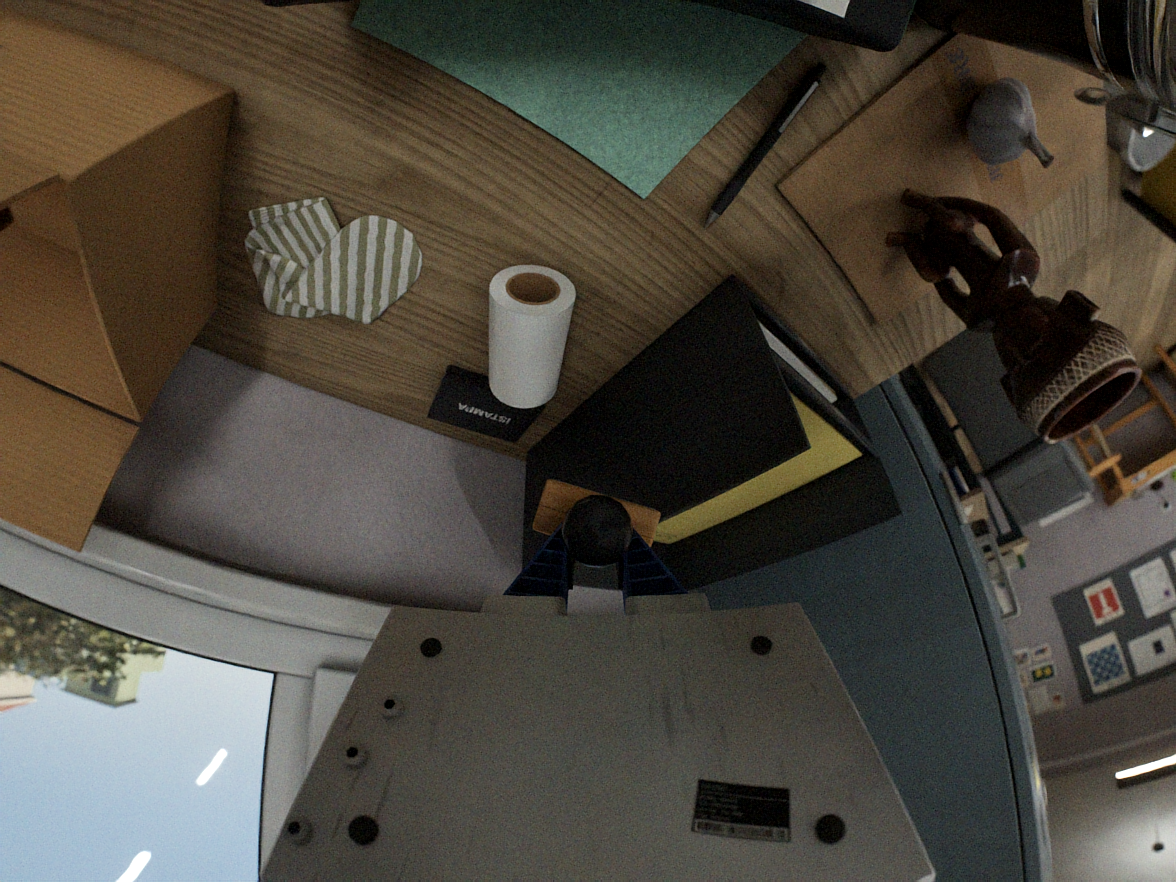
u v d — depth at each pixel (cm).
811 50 16.1
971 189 21.2
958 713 26.9
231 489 30.5
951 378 134.4
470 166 22.8
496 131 21.0
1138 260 82.7
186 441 29.1
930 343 36.7
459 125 20.5
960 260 21.5
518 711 8.2
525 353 29.1
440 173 23.0
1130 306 104.4
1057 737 138.6
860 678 37.6
